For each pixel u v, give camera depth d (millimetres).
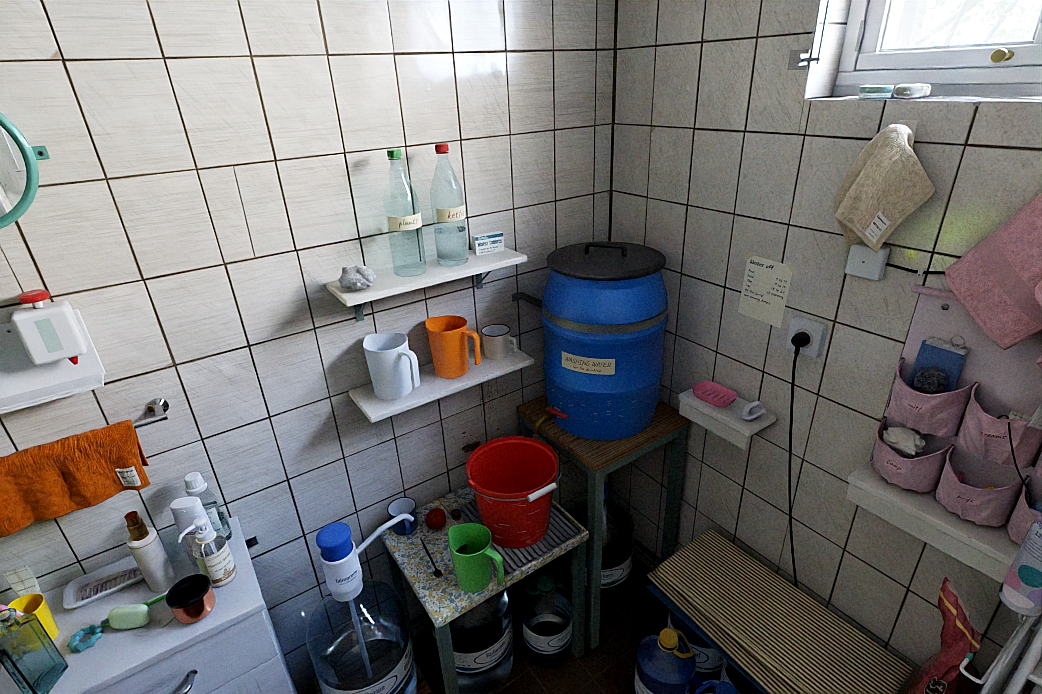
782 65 1250
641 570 2248
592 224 1826
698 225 1567
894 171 1059
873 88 1134
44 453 1097
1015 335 978
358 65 1254
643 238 1757
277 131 1206
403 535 1690
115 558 1322
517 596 2160
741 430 1489
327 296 1397
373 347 1493
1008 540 1103
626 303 1480
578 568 1725
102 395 1189
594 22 1566
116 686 1090
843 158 1199
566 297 1524
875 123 1130
